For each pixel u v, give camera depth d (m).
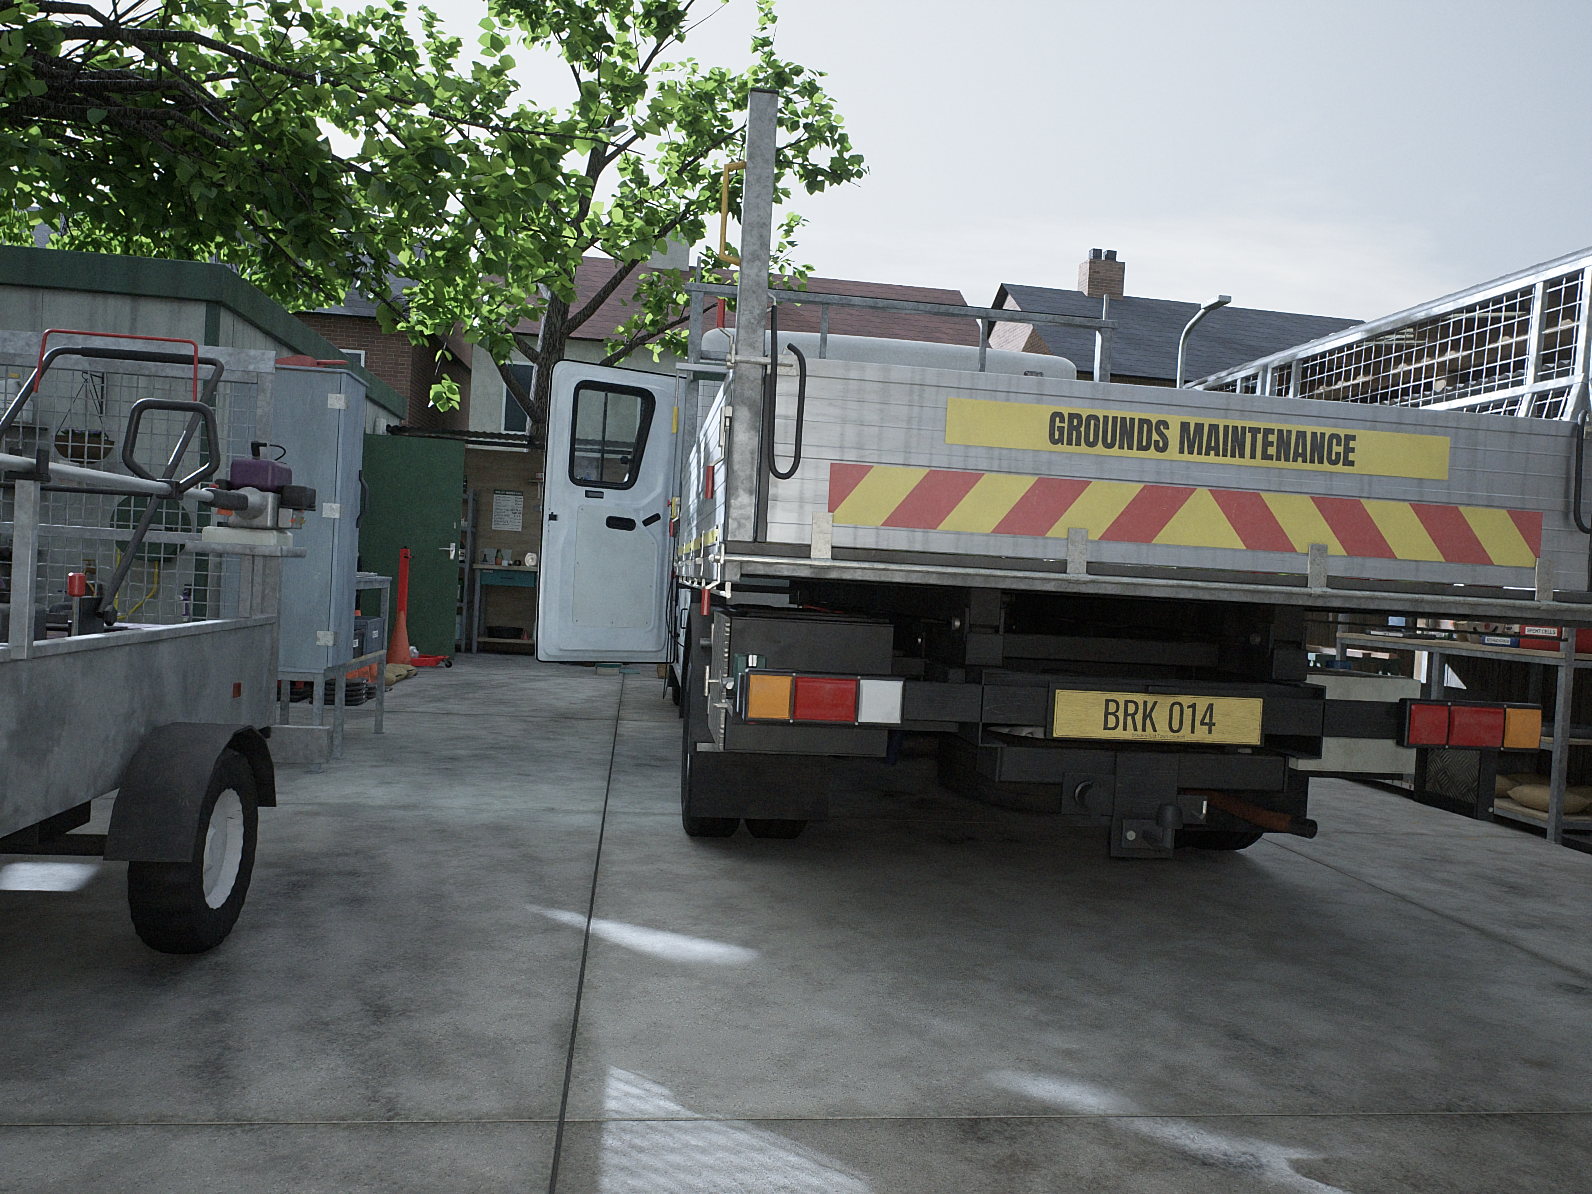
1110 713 2.698
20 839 2.461
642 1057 2.177
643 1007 2.426
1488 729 2.796
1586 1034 2.578
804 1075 2.138
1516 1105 2.181
